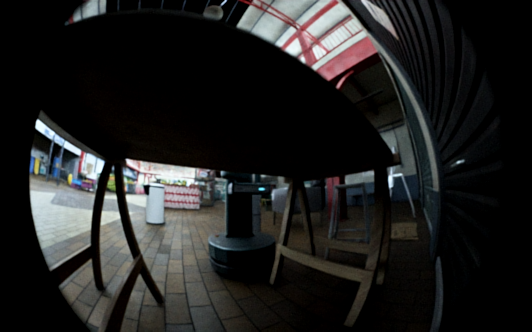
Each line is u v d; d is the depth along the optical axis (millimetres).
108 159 318
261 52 114
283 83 160
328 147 393
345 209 2600
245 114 233
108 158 316
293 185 893
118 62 74
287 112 227
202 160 535
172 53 97
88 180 3117
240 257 741
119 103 142
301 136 323
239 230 1061
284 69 137
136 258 335
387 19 240
